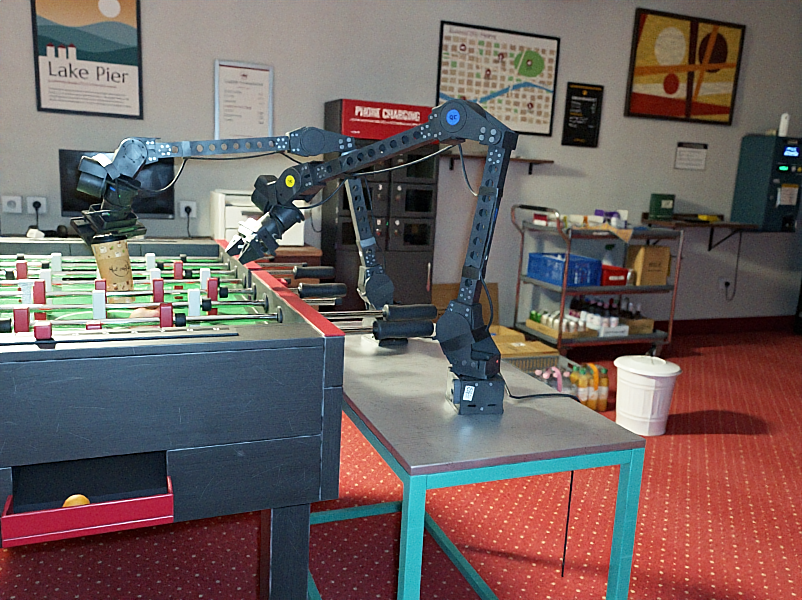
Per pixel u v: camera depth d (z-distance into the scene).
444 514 2.390
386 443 1.141
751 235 5.557
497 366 1.327
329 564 2.054
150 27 3.621
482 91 4.407
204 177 3.864
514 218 4.583
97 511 0.944
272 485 1.106
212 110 3.813
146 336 1.021
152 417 1.012
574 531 2.325
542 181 4.714
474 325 1.285
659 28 4.822
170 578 1.949
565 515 2.431
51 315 1.630
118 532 2.173
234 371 1.046
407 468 1.054
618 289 4.403
